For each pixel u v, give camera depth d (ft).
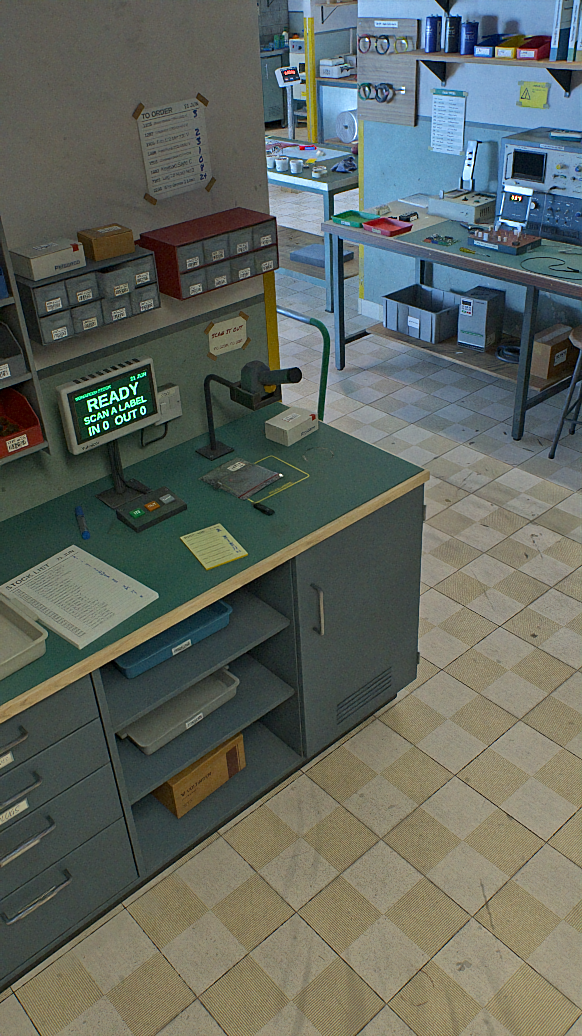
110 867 6.799
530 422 13.913
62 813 6.201
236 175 7.390
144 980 6.765
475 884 7.291
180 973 6.795
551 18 12.764
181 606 6.102
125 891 7.042
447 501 12.133
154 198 6.947
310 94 29.014
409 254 13.555
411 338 15.412
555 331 13.907
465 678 9.273
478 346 14.724
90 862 6.615
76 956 6.953
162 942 7.010
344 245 20.056
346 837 7.726
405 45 14.718
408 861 7.499
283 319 18.179
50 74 6.056
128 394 6.845
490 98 14.004
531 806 7.900
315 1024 6.430
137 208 6.893
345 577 7.277
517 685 9.151
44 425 6.335
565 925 6.961
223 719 7.363
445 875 7.372
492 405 14.469
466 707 8.930
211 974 6.776
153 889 7.402
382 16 14.914
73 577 6.365
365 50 15.373
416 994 6.572
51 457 7.256
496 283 15.345
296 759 8.026
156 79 6.584
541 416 14.061
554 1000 6.490
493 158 14.395
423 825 7.789
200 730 7.274
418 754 8.456
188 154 7.000
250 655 7.993
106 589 6.226
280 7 35.879
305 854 7.605
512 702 8.956
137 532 6.868
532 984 6.593
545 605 10.192
